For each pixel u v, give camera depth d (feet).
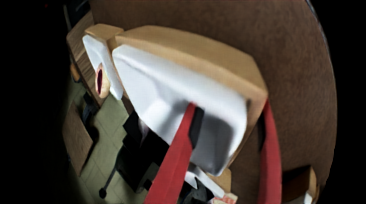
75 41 1.216
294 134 0.228
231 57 0.211
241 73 0.172
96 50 0.414
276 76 0.213
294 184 0.239
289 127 0.239
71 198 1.552
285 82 0.198
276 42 0.172
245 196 0.845
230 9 0.210
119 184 2.122
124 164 1.251
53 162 1.763
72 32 1.370
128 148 1.141
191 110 0.239
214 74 0.191
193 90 0.186
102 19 0.573
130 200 2.008
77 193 1.718
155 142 1.132
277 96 0.236
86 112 2.076
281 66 0.189
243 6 0.185
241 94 0.179
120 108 2.866
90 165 2.166
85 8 6.334
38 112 2.243
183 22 0.310
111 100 2.940
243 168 0.565
